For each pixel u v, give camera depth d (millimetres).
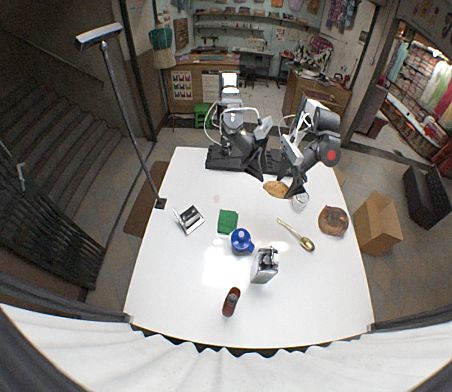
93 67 1644
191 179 957
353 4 1592
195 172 989
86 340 223
